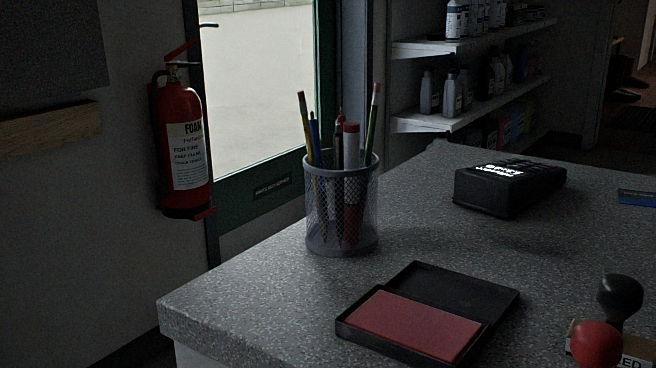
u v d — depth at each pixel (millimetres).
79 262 1648
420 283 563
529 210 730
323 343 482
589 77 3815
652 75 6430
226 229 2357
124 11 1610
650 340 449
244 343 487
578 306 527
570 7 3756
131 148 1717
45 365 1624
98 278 1711
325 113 2765
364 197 605
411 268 590
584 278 573
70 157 1563
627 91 5339
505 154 942
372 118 621
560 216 712
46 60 1379
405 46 2729
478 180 710
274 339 488
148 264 1855
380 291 530
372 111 619
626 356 435
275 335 493
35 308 1566
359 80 2705
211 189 2004
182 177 1701
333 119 2829
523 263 603
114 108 1644
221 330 502
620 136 4253
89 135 1551
